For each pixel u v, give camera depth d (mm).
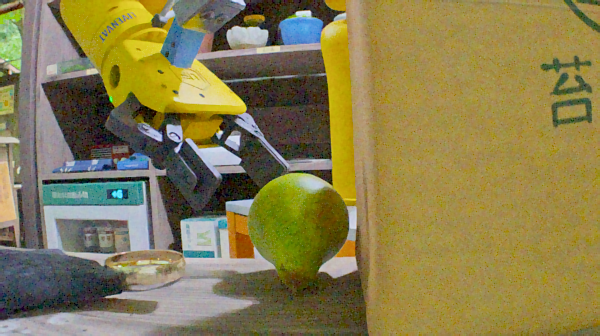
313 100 1860
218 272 353
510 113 177
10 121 3951
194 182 288
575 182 174
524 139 176
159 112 329
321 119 1828
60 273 255
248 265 375
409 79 177
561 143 174
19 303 223
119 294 289
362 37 188
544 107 175
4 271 236
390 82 179
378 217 186
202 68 389
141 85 314
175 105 307
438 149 178
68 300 245
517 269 179
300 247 288
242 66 1585
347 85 699
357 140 312
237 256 801
